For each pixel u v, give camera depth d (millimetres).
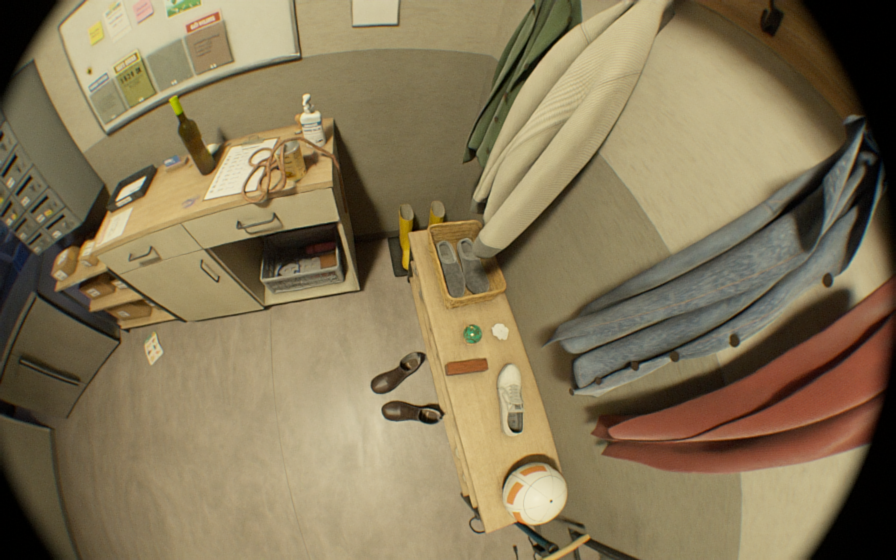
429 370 1387
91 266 621
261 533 829
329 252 1515
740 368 240
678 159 320
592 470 637
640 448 421
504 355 999
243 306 1246
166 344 1197
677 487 325
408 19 626
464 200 1414
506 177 554
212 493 868
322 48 647
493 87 626
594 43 292
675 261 270
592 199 570
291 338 1369
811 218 76
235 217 731
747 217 163
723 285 201
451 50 764
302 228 1431
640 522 400
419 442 1205
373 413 1248
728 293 195
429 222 1583
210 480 903
